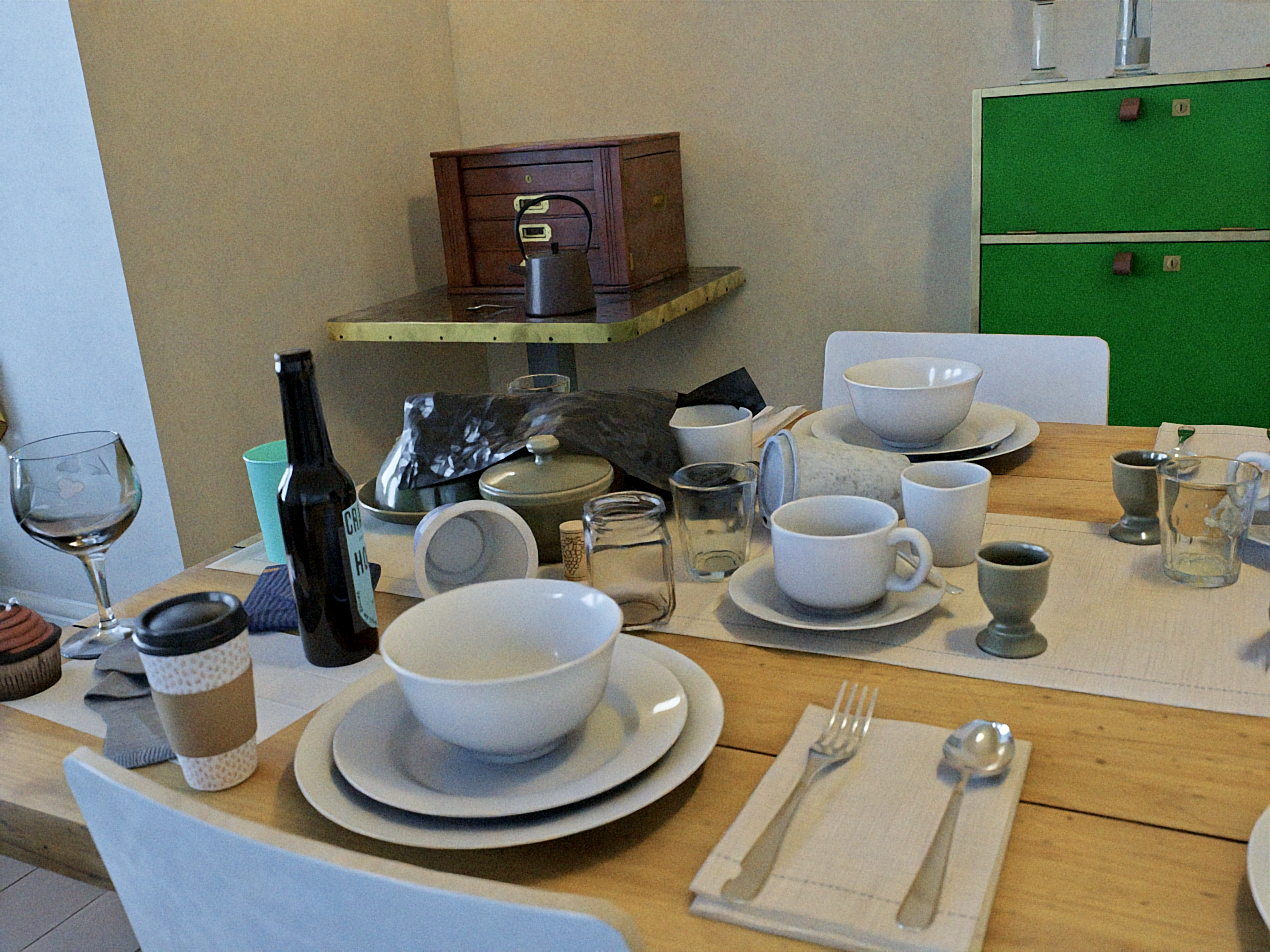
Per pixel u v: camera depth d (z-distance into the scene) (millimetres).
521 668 743
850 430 1269
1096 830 595
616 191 2418
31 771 735
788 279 2702
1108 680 739
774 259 2704
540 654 744
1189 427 1215
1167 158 1912
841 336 1478
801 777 649
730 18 2582
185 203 2282
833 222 2610
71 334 2301
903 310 2594
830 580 819
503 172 2533
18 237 2290
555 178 2487
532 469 1000
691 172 2737
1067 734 684
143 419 2273
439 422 1117
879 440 1236
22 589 2663
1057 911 540
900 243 2552
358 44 2659
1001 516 1029
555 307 2258
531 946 461
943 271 2525
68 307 2280
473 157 2544
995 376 1403
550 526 980
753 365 2811
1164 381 2018
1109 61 2251
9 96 2178
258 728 765
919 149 2472
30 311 2342
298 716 777
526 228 2564
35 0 2069
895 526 830
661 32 2669
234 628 671
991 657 780
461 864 609
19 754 757
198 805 540
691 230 2782
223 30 2327
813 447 994
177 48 2236
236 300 2413
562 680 633
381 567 1027
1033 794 630
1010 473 1143
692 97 2680
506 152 2492
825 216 2615
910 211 2521
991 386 1406
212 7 2299
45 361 2367
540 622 744
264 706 794
